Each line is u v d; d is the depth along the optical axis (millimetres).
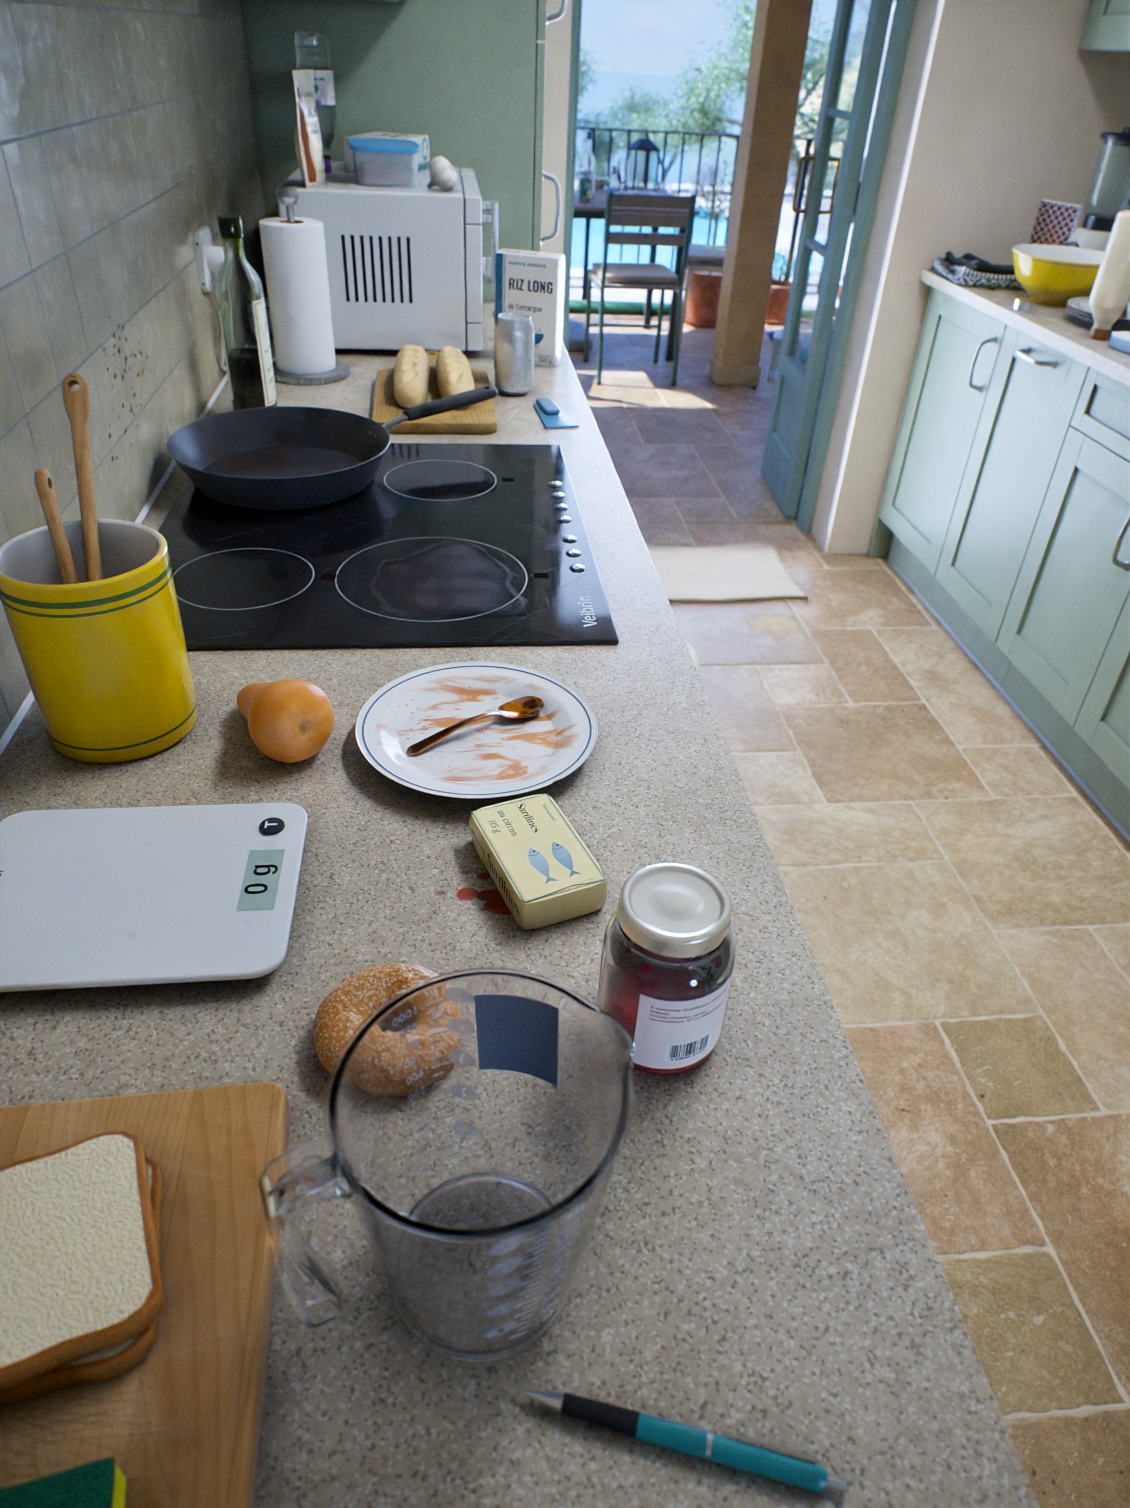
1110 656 2170
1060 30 2598
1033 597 2465
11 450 848
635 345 5679
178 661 800
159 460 1282
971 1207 1493
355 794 784
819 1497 416
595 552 1177
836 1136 556
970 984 1855
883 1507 415
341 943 656
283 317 1629
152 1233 447
